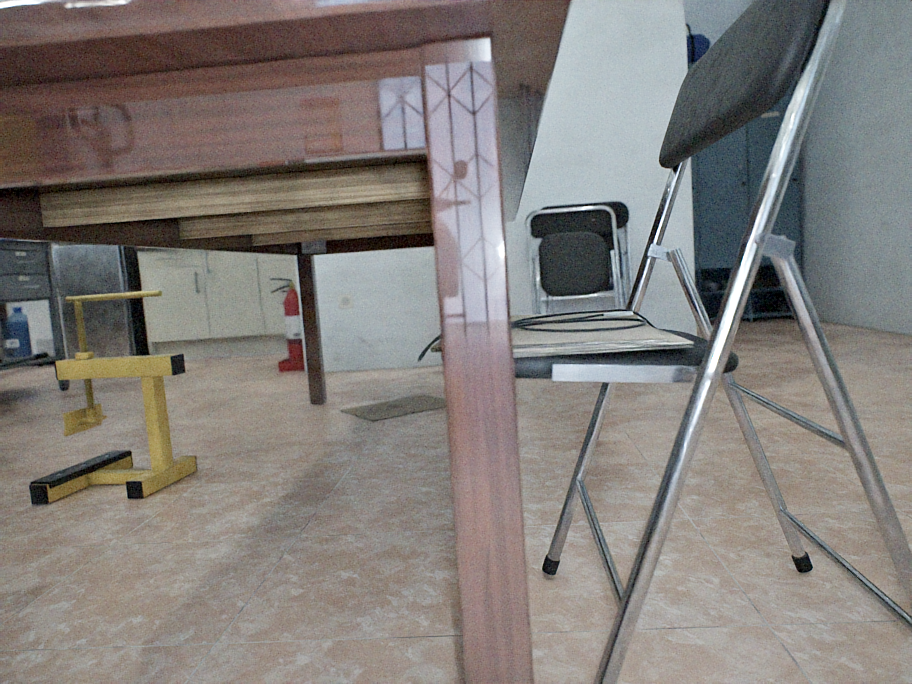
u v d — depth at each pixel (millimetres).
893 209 3755
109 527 1533
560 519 1131
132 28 496
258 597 1138
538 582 1121
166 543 1411
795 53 609
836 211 4392
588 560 1190
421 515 1470
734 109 705
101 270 4995
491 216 566
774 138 4782
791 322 4736
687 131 895
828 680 816
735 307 634
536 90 741
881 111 3811
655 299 3689
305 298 2817
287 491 1705
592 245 3537
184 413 2885
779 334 4124
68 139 597
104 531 1509
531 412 2423
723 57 810
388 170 1162
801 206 4897
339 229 2200
